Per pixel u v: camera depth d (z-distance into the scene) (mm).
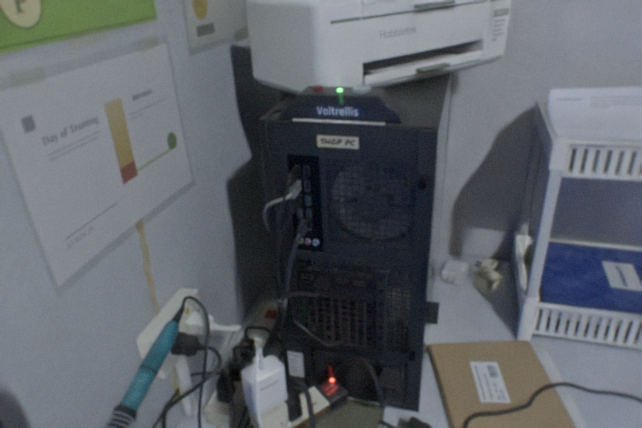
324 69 609
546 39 903
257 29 687
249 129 938
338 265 664
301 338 744
